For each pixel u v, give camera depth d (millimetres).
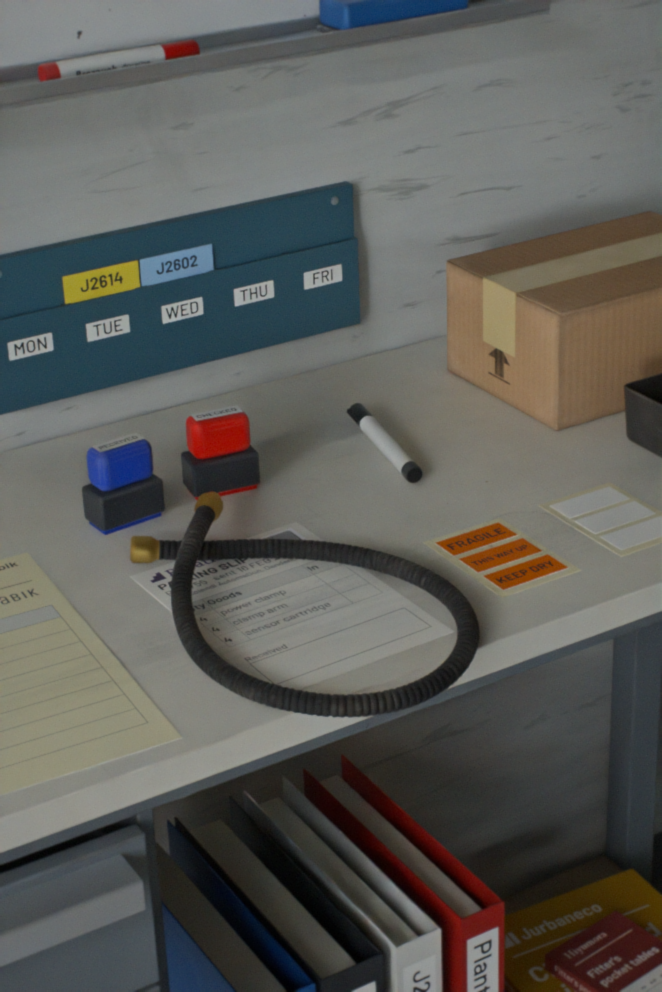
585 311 1579
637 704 2053
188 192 1626
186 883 1676
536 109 1788
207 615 1351
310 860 1681
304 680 1268
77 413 1649
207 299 1654
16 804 1152
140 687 1267
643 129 1867
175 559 1418
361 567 1407
